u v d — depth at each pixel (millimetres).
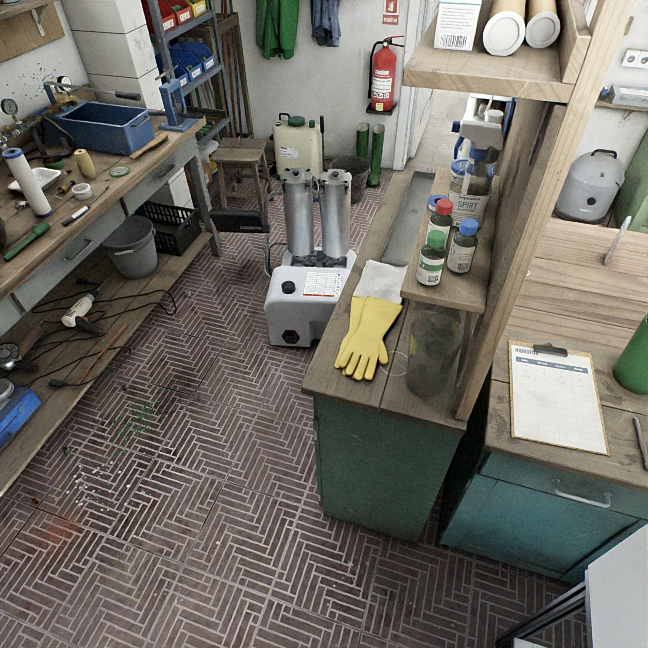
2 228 1582
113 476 1931
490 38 592
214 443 2032
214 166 3355
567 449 1068
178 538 1754
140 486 1899
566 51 538
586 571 952
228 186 3208
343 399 1122
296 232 2372
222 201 3109
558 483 1129
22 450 1800
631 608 747
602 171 2806
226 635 1534
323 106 3502
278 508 1829
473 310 817
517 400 1159
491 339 858
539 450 1068
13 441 1827
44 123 2063
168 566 1686
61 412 1919
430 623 1549
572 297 1492
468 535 1534
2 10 1779
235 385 2247
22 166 1575
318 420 1285
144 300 2384
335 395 1125
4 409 1815
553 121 561
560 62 566
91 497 1869
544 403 1151
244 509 1828
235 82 3583
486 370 922
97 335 2219
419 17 2892
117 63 2313
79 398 1984
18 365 2050
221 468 1950
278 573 1665
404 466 1310
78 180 1907
